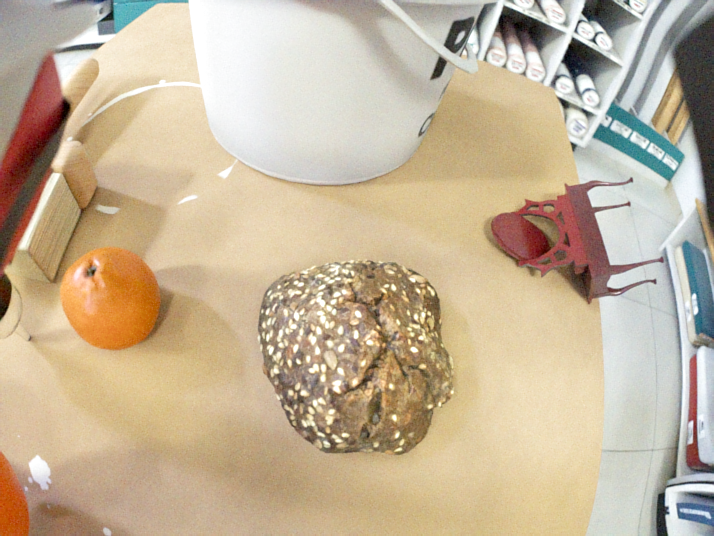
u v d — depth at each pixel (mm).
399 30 197
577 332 269
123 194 278
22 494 118
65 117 84
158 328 230
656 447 1010
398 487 202
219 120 284
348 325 202
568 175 364
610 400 1103
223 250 265
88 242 253
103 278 185
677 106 1534
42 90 62
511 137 380
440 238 295
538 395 240
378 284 227
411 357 206
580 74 1510
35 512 147
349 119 249
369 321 203
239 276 256
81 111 324
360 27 191
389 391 195
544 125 405
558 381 246
